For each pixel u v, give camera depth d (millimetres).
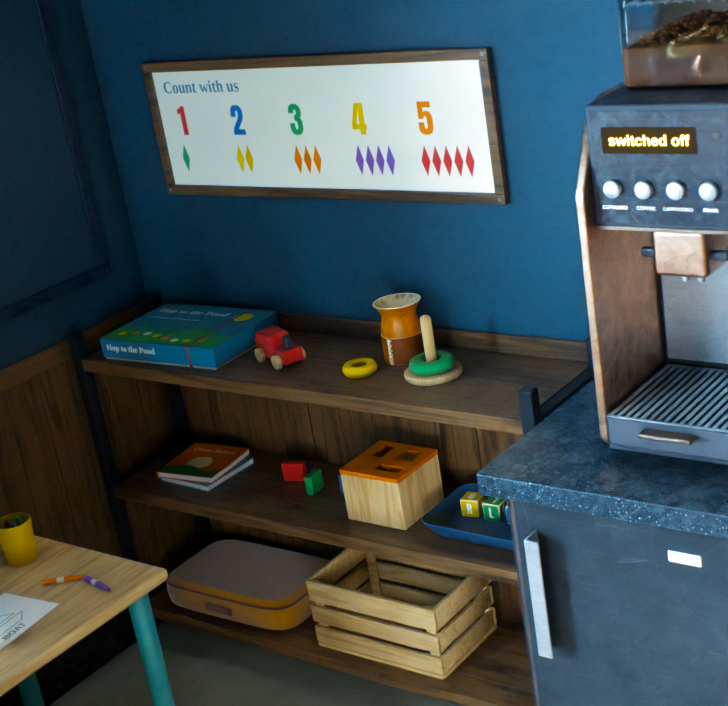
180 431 3495
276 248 3106
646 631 2013
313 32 2814
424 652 3010
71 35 3161
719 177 1800
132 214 3343
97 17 3158
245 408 3367
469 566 2725
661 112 1812
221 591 3279
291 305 3146
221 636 3293
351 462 2955
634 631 2026
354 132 2838
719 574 1899
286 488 3162
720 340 2090
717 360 2106
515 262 2739
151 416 3477
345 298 3041
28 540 2840
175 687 3288
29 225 3119
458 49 2608
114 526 3413
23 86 3068
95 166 3256
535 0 2494
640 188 1864
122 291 3362
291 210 3035
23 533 2827
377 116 2789
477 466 2998
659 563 1952
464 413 2581
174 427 3504
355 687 3174
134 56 3137
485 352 2850
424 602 3193
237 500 3142
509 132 2632
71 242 3221
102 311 3317
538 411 2498
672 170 1835
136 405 3432
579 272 2660
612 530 1978
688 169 1821
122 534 3368
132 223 3355
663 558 1944
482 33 2584
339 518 2983
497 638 3055
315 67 2833
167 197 3249
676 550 1926
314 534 2958
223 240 3195
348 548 2913
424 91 2699
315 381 2844
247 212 3116
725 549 1877
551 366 2725
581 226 1922
